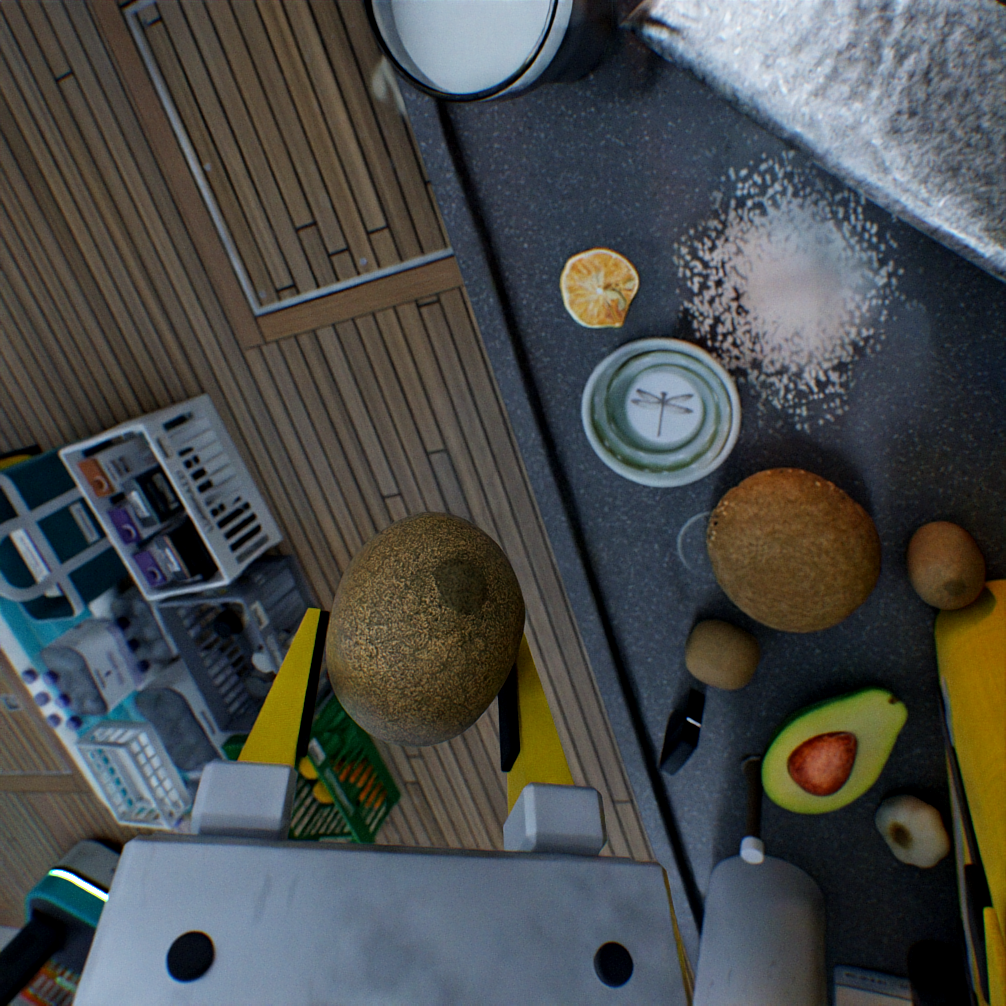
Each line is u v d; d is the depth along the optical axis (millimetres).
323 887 117
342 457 1737
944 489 458
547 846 140
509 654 151
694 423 478
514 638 152
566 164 444
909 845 535
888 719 514
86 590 1792
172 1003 102
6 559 1799
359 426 1686
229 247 1593
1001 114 352
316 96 1401
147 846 115
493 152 454
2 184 1701
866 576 448
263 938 110
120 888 110
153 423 1626
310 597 1951
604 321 474
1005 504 450
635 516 530
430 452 1658
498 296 478
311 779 2252
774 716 566
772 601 467
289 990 106
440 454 1653
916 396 440
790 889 602
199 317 1692
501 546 1708
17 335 1882
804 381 455
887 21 352
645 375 475
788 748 528
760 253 432
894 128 365
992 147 358
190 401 1744
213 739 2030
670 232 443
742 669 513
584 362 493
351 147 1422
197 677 1926
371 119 1388
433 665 140
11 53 1555
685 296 456
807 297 435
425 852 126
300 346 1644
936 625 486
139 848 115
